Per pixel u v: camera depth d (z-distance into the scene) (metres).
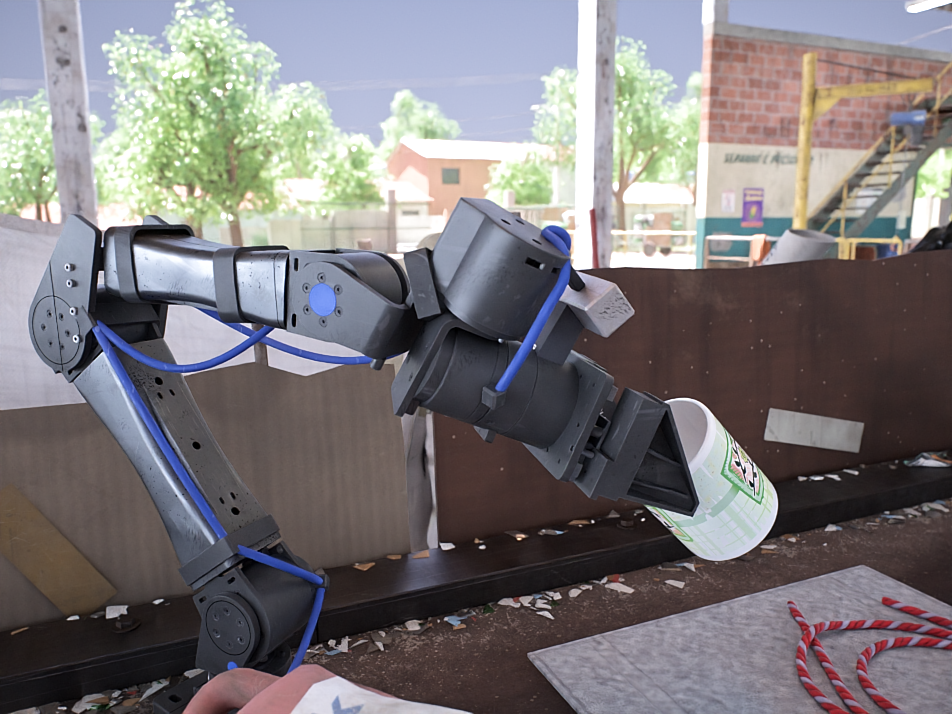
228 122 25.506
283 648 0.610
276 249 0.539
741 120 11.370
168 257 0.524
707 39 10.998
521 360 0.436
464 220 0.434
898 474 1.118
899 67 12.541
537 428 0.474
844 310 1.151
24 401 1.441
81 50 8.383
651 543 0.892
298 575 0.568
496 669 0.694
